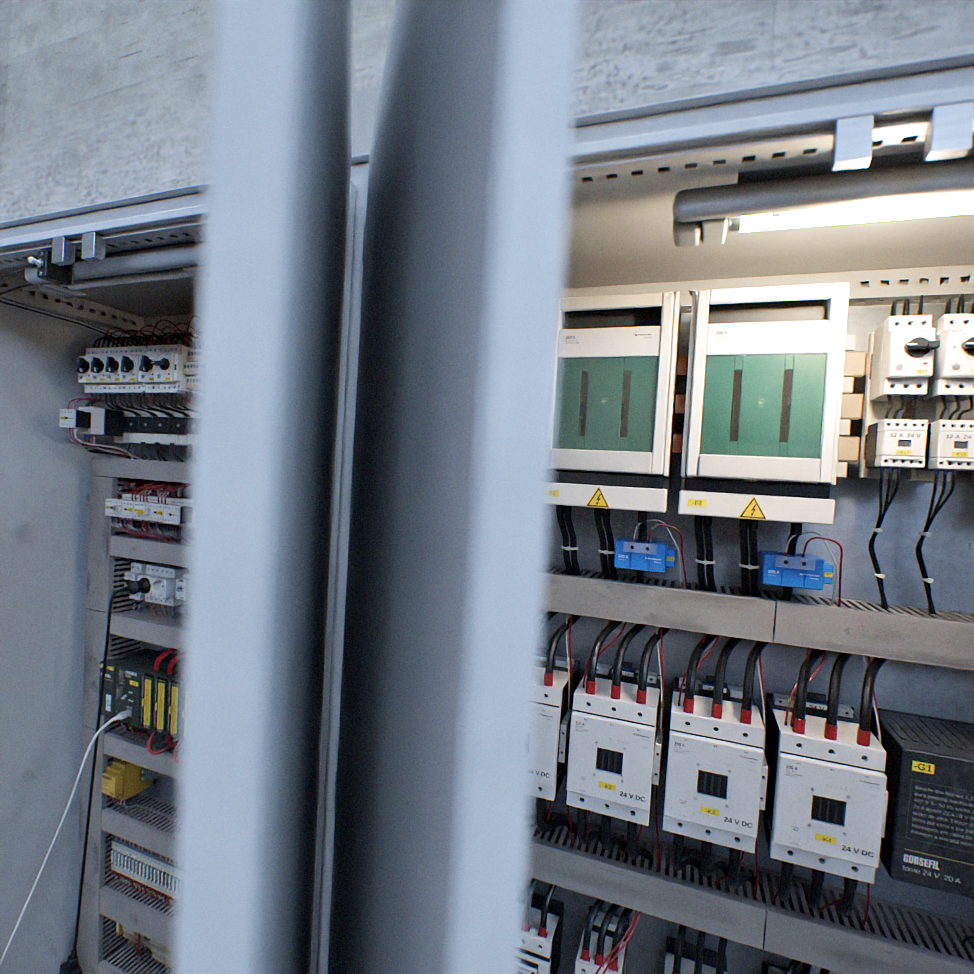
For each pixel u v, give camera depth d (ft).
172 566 4.167
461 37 0.564
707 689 2.765
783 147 1.573
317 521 1.072
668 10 3.478
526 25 0.423
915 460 2.158
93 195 5.383
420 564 0.634
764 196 1.723
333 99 0.866
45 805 4.153
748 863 2.857
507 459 0.433
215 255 0.427
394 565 0.832
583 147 1.707
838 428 2.267
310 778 1.304
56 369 4.045
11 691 3.895
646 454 2.482
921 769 2.206
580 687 2.749
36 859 4.110
